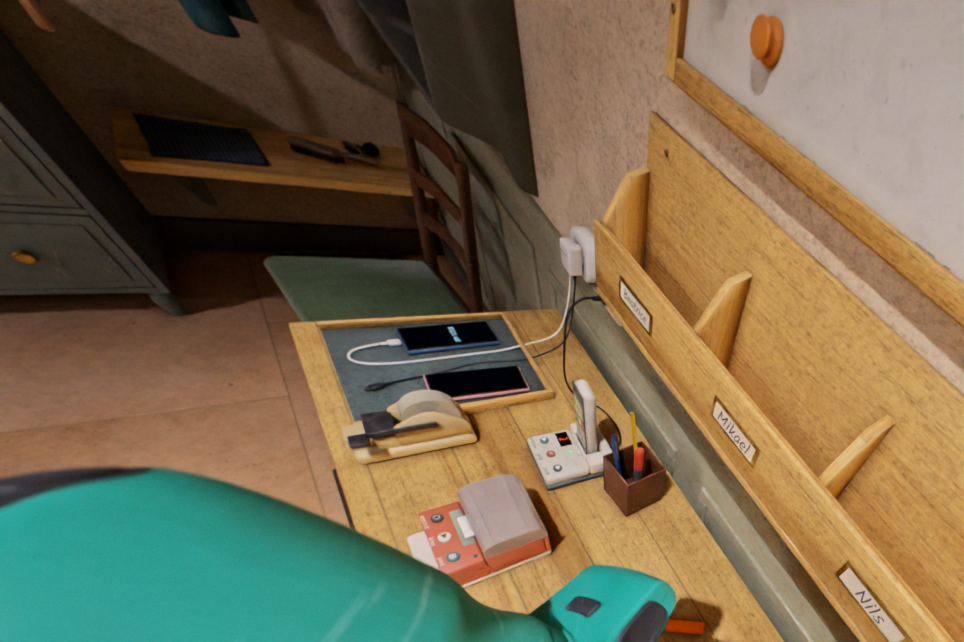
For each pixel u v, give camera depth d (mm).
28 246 1129
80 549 75
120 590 76
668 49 414
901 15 262
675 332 477
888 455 394
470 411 709
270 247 1689
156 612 79
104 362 1241
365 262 1243
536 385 793
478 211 1309
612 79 533
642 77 488
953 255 289
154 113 1322
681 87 419
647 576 211
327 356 681
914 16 257
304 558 101
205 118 1392
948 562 385
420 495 603
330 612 101
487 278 1538
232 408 1293
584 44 553
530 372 807
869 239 323
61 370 1189
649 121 488
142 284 1298
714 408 468
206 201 1472
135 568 78
